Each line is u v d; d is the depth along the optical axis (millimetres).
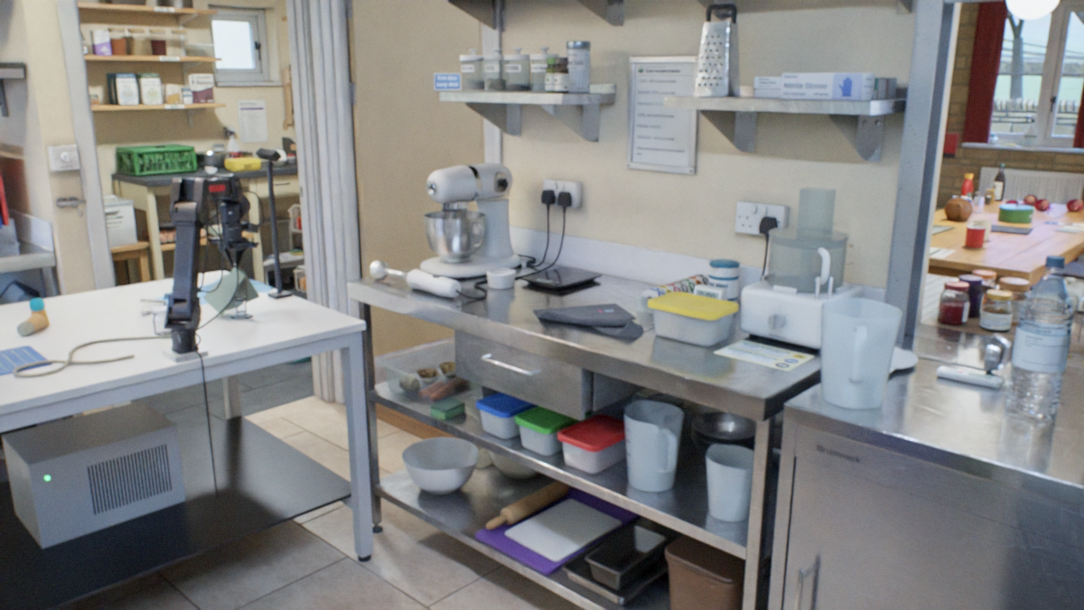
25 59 2996
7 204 3468
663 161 2573
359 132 3823
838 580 1714
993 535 1486
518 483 2927
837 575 1713
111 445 2497
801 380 1855
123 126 5610
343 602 2568
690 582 2106
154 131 5761
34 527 2442
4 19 3067
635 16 2548
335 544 2884
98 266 3235
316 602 2568
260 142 6333
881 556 1639
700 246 2546
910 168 2002
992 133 7789
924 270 2205
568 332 2175
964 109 7766
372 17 3756
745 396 1771
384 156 3935
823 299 1993
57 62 3022
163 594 2606
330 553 2830
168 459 2626
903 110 2015
